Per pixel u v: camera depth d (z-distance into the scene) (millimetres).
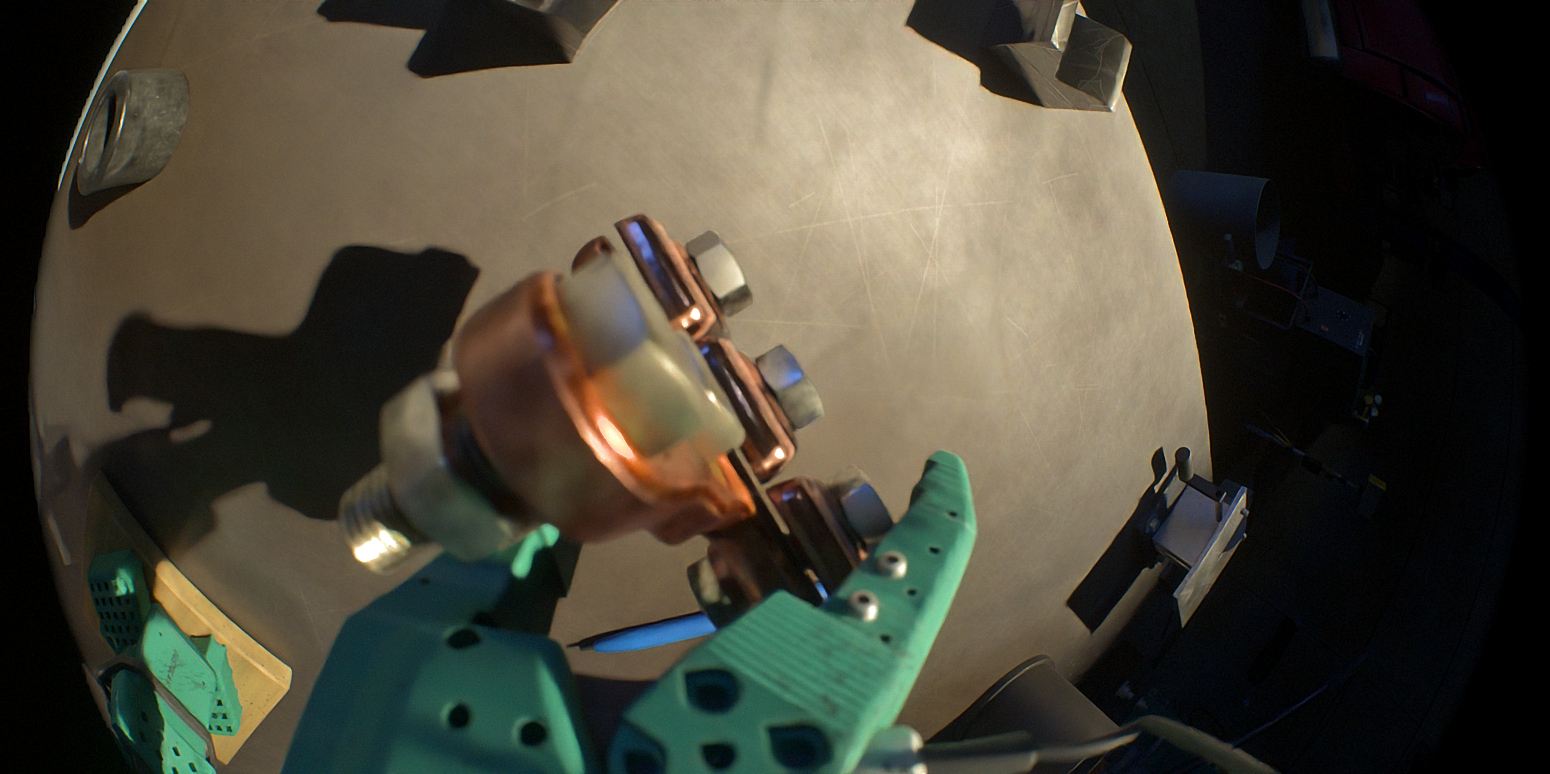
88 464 82
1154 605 581
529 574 81
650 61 155
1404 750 1386
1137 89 1475
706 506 69
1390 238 2454
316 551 157
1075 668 516
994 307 253
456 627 53
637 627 231
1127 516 415
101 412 86
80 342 71
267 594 150
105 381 86
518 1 111
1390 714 1967
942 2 185
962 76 202
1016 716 392
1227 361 2177
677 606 238
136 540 100
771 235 195
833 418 236
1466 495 2144
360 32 109
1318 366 1532
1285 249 1711
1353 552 3441
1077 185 251
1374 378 3813
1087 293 282
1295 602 3774
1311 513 4092
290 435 142
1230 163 1916
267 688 145
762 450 99
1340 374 1421
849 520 109
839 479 116
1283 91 1792
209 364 118
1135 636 595
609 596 221
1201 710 3949
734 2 157
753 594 98
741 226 189
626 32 148
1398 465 3307
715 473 76
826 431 236
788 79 175
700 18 155
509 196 153
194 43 71
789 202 193
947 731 423
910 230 218
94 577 68
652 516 53
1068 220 256
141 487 106
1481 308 2294
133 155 58
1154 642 677
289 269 126
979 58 201
